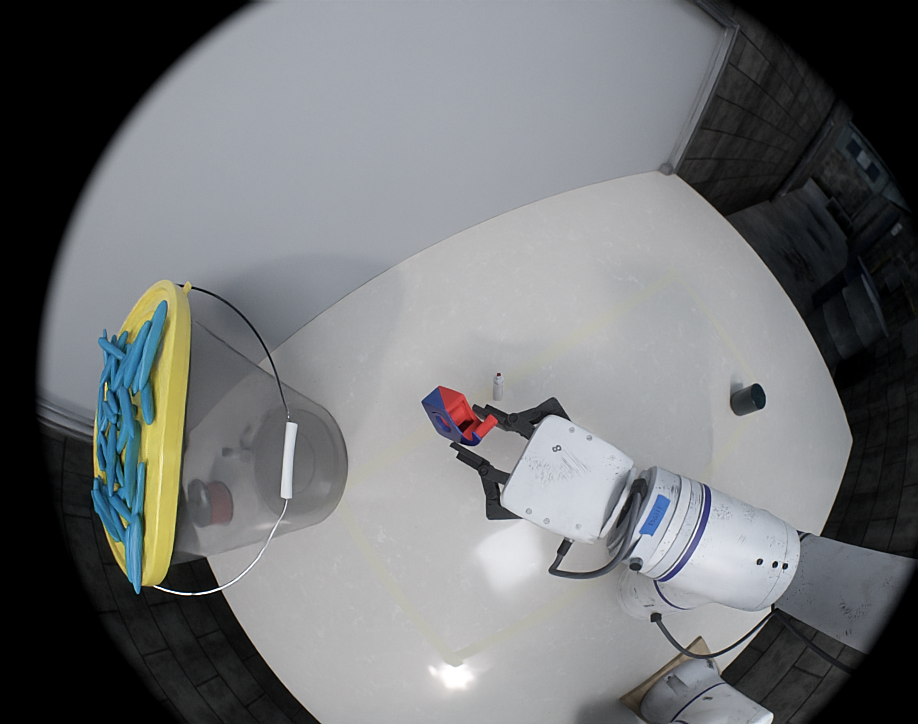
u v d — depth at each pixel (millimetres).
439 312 551
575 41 223
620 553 188
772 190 1875
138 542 74
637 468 472
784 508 429
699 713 171
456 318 547
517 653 379
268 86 120
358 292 568
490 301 557
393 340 535
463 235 607
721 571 153
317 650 358
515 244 599
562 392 509
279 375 518
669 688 283
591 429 491
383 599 406
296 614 381
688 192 708
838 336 1137
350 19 89
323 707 299
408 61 198
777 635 457
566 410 500
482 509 456
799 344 553
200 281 277
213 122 106
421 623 395
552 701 338
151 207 115
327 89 181
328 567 418
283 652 343
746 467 464
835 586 76
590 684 348
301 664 339
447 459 478
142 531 84
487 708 334
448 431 317
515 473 263
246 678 503
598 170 629
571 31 199
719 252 627
